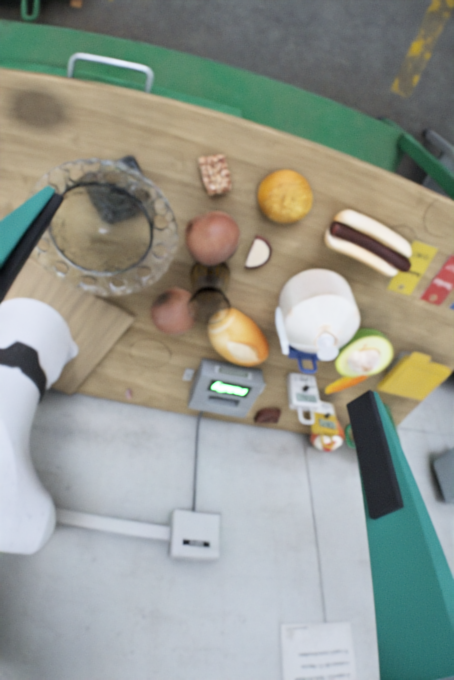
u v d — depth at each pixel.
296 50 1.111
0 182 0.526
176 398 0.870
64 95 0.450
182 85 1.006
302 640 0.629
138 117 0.477
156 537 0.688
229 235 0.534
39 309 0.664
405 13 1.001
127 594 0.614
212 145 0.507
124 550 0.669
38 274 0.631
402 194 0.552
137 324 0.723
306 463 0.927
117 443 0.818
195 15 1.034
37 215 0.058
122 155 0.513
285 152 0.514
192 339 0.750
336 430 0.835
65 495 0.705
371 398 0.100
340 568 0.757
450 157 1.115
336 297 0.566
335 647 0.631
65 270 0.639
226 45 1.102
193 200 0.563
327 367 0.807
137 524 0.694
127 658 0.537
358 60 1.123
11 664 0.470
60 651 0.512
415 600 0.066
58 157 0.508
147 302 0.689
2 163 0.507
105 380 0.829
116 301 0.686
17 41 0.879
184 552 0.667
